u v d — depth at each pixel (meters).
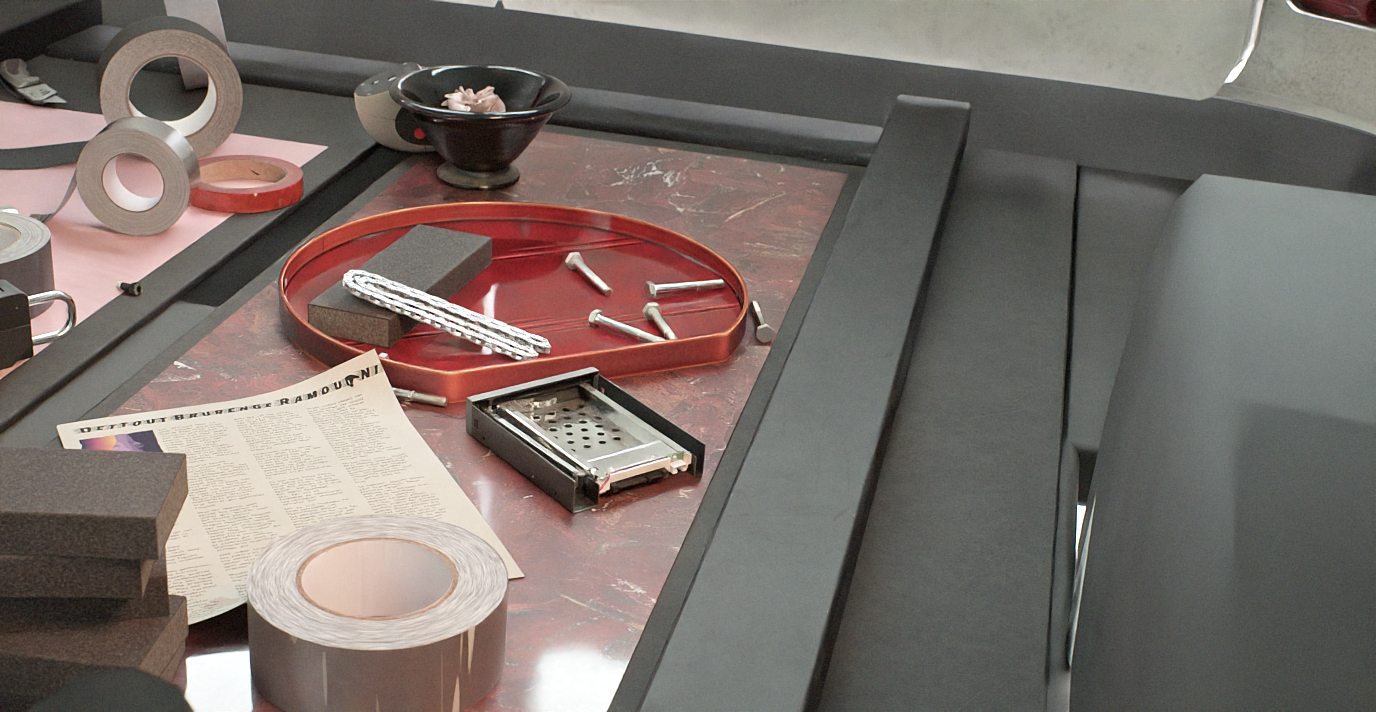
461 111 1.540
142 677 0.514
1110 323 1.462
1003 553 1.085
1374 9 1.737
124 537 0.823
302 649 0.861
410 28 2.089
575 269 1.438
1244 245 0.630
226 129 1.632
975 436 1.231
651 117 1.833
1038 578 1.061
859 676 0.953
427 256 1.377
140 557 0.828
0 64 1.828
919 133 1.746
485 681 0.904
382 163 1.698
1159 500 0.694
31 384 1.198
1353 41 1.760
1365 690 0.474
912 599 1.029
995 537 1.103
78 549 0.824
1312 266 0.619
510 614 0.980
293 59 1.934
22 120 1.708
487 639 0.894
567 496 1.087
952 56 1.877
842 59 1.985
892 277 1.382
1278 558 0.504
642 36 2.032
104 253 1.417
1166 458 0.696
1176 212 0.851
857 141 1.809
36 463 0.857
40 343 1.239
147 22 1.599
